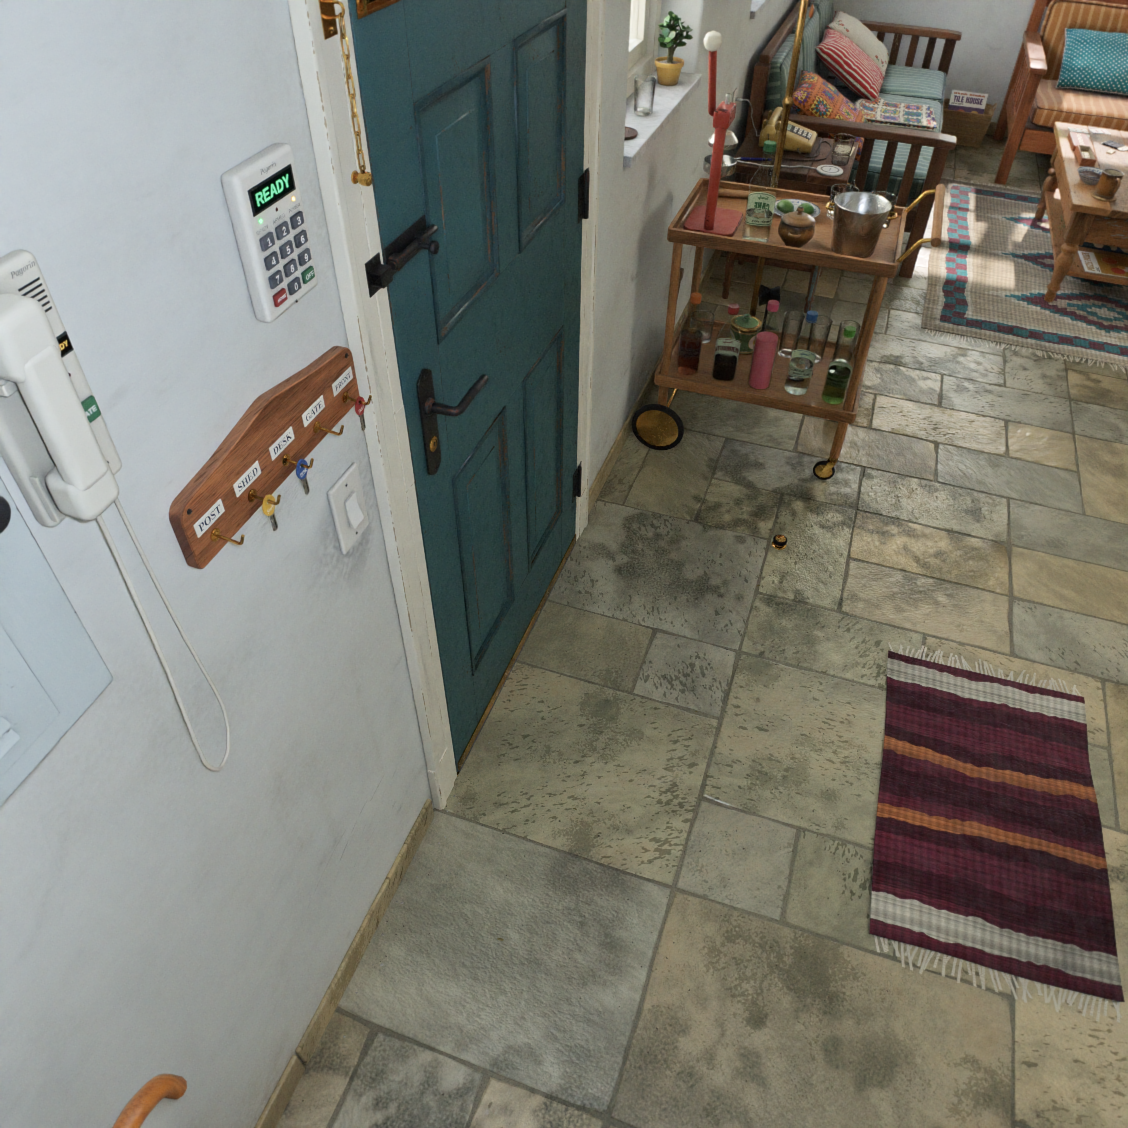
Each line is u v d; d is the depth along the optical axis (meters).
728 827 1.966
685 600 2.470
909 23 5.120
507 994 1.703
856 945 1.775
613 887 1.863
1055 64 4.827
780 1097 1.572
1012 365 3.387
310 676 1.287
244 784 1.180
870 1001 1.694
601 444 2.720
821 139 3.548
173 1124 1.206
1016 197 4.604
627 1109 1.558
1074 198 3.461
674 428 2.884
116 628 0.871
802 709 2.201
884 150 3.892
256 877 1.274
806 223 2.364
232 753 1.133
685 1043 1.640
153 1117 1.150
